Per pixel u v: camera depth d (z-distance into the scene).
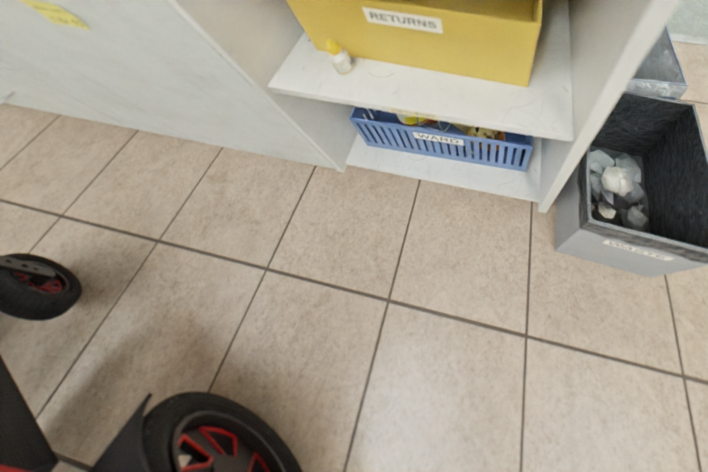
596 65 0.368
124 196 0.862
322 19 0.478
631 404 0.595
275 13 0.509
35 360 0.656
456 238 0.777
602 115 0.367
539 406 0.596
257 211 0.828
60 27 0.462
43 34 0.493
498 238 0.774
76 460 0.571
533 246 0.761
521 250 0.757
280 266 0.749
